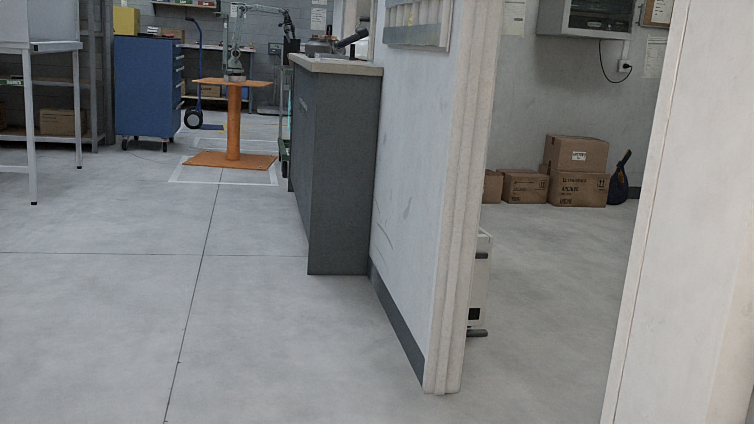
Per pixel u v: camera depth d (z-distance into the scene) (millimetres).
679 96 837
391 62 2558
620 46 4765
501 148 4795
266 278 2805
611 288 3015
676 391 827
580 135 4883
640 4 4292
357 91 2720
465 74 1739
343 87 2705
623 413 940
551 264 3302
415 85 2176
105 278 2666
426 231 1994
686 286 814
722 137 759
